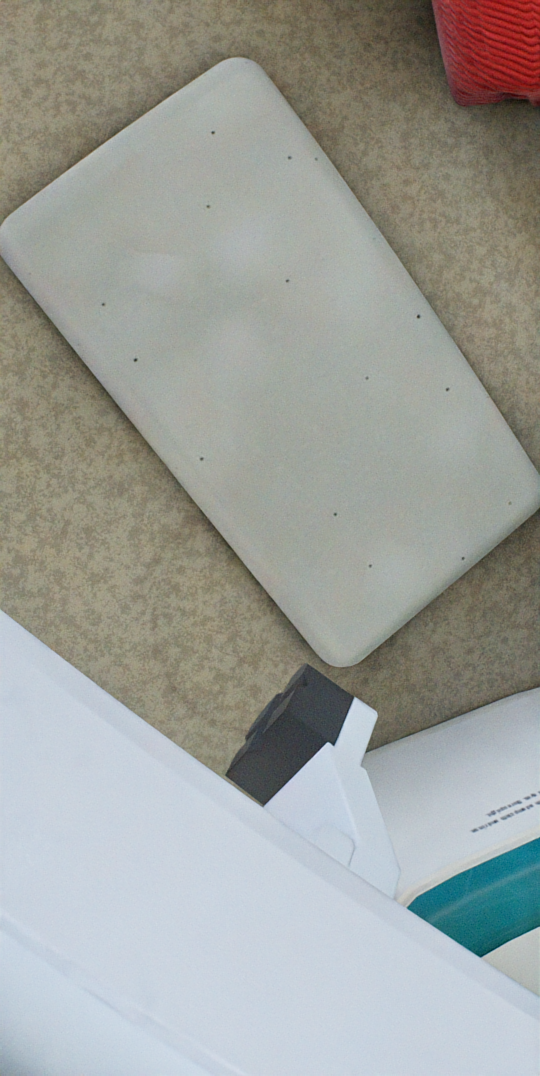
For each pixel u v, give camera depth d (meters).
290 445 0.273
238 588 0.292
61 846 0.109
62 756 0.118
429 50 0.270
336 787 0.157
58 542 0.275
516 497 0.294
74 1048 0.095
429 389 0.280
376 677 0.310
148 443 0.276
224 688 0.298
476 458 0.288
